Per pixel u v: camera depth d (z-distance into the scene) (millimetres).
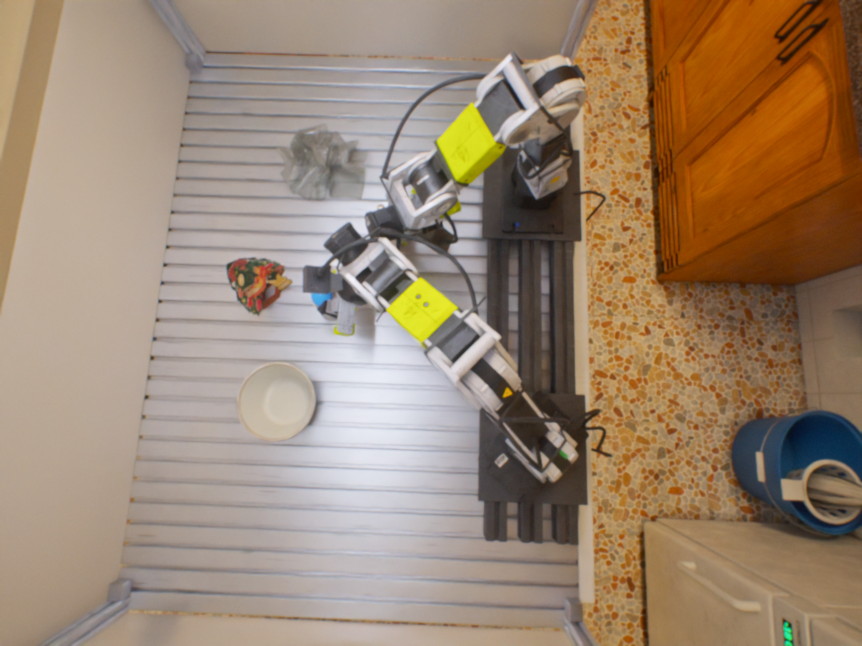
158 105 889
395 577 829
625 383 1649
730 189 1270
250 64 1001
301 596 825
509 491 798
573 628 756
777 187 1088
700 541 1287
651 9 1792
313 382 891
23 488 622
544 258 926
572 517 795
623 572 1540
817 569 1094
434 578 829
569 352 845
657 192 1776
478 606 810
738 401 1635
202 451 859
